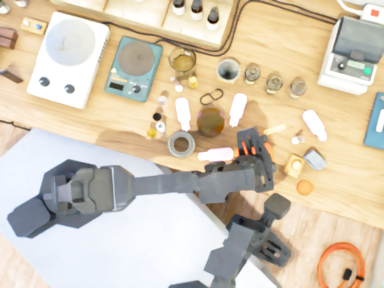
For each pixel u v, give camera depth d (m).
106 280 1.211
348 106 1.160
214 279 0.784
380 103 1.144
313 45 1.182
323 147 1.149
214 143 1.159
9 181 1.251
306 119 1.140
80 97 1.137
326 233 1.999
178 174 0.819
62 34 1.139
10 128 2.102
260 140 0.876
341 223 2.002
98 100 1.183
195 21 1.148
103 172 0.856
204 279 1.203
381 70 1.169
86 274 1.214
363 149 1.146
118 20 1.192
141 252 1.217
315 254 1.990
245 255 0.775
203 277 1.204
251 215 2.019
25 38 1.209
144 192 0.836
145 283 1.207
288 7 1.197
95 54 1.139
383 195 1.130
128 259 1.216
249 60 1.183
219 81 1.164
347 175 1.139
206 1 1.154
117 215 1.231
